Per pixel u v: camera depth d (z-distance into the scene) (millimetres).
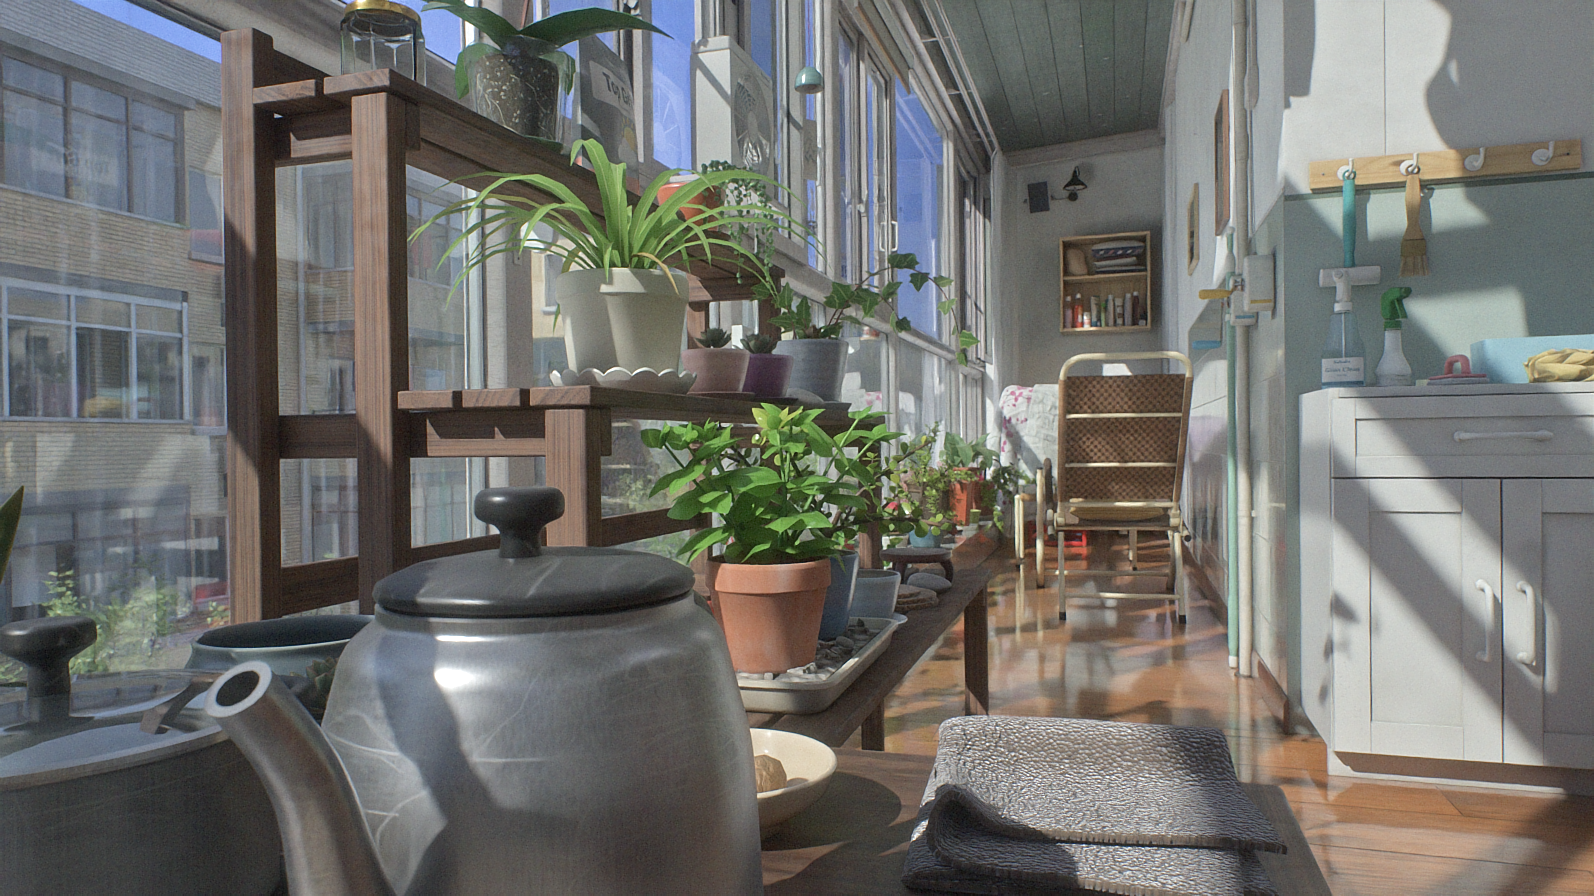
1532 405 1797
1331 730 1917
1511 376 1955
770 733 517
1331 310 2208
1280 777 1951
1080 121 7023
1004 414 6300
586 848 229
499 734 230
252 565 795
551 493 270
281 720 188
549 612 243
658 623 260
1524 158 2085
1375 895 1446
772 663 768
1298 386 2229
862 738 1584
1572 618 1787
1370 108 2181
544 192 1075
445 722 231
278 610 809
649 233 899
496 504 263
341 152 794
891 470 935
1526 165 2084
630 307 870
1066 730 492
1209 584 4037
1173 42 5542
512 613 241
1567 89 2073
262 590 794
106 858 295
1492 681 1820
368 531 762
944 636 3397
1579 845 1612
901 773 542
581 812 230
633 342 874
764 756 472
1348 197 2148
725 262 1491
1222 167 3393
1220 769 465
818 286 3500
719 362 1071
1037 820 417
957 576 1474
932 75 5633
